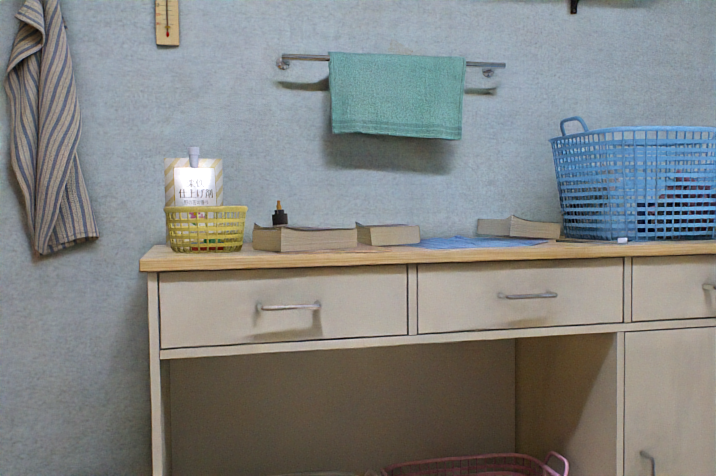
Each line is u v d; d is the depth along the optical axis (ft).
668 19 6.416
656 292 4.724
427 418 5.995
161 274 3.950
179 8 5.390
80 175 5.182
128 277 5.387
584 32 6.219
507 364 6.152
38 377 5.265
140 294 5.414
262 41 5.551
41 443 5.290
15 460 5.252
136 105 5.346
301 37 5.623
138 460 5.465
